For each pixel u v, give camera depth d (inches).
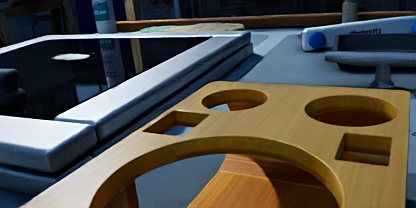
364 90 9.07
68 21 115.07
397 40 25.22
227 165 11.99
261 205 10.03
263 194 10.49
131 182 6.84
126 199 6.74
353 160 10.73
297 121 7.71
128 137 7.74
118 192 6.61
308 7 198.49
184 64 19.81
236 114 8.38
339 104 9.03
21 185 12.24
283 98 9.07
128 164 6.73
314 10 197.84
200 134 7.55
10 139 12.29
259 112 8.37
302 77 21.90
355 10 33.00
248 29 39.50
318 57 25.86
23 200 12.16
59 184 6.21
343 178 5.60
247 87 10.13
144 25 44.40
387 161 10.35
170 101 17.60
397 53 18.21
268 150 7.17
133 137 7.72
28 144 11.78
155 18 235.98
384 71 18.50
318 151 6.45
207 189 10.98
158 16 234.69
